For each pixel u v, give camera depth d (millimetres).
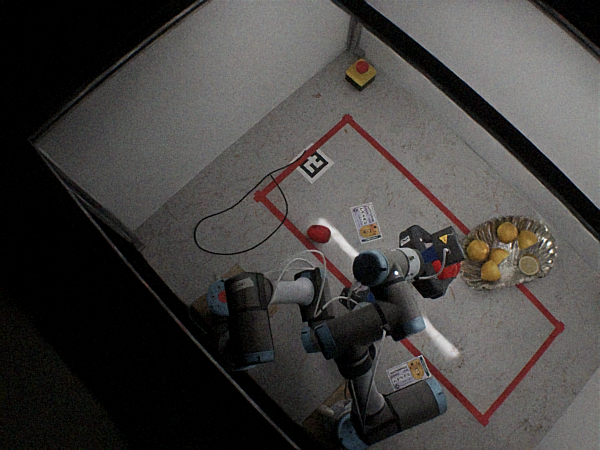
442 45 1264
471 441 1297
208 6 940
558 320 1381
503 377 1341
